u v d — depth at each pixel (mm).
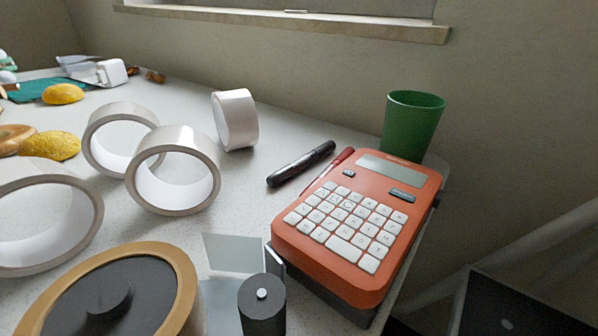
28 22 1110
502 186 438
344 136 482
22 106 575
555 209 408
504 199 445
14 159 225
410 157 361
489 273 393
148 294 169
